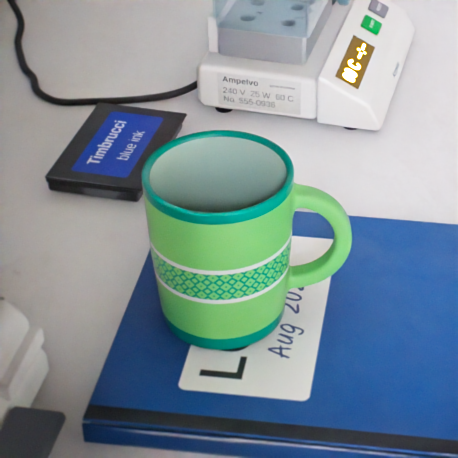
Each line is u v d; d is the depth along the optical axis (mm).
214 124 960
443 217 858
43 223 842
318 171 905
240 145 717
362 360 705
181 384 685
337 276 771
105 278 792
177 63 1044
